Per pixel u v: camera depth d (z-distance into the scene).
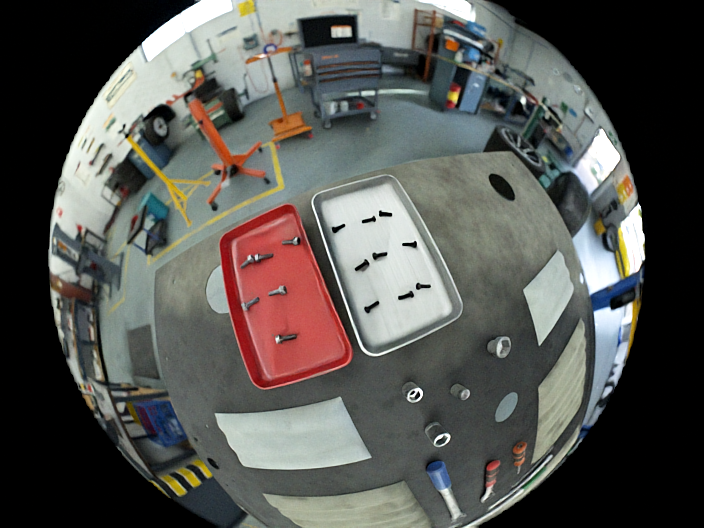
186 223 1.430
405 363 0.205
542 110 0.655
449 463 0.129
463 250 0.252
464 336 0.209
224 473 0.115
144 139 1.253
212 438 0.153
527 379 0.164
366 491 0.119
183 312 0.236
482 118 1.969
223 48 1.045
